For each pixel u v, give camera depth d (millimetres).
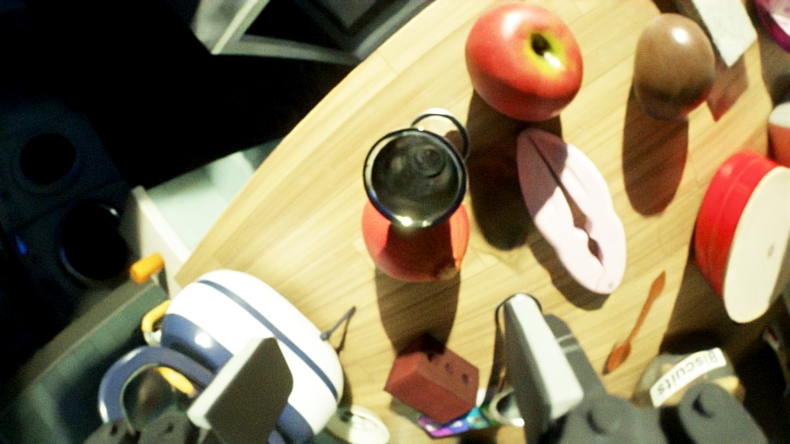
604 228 173
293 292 331
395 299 286
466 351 285
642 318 193
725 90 88
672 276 171
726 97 90
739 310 99
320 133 240
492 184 209
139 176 1733
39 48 1681
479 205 219
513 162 196
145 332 321
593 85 149
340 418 408
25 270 1045
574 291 217
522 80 119
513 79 122
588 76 148
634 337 200
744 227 84
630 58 127
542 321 57
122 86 1460
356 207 258
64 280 1220
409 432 384
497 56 120
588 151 170
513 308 66
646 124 141
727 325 147
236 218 314
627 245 182
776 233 63
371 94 212
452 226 171
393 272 191
